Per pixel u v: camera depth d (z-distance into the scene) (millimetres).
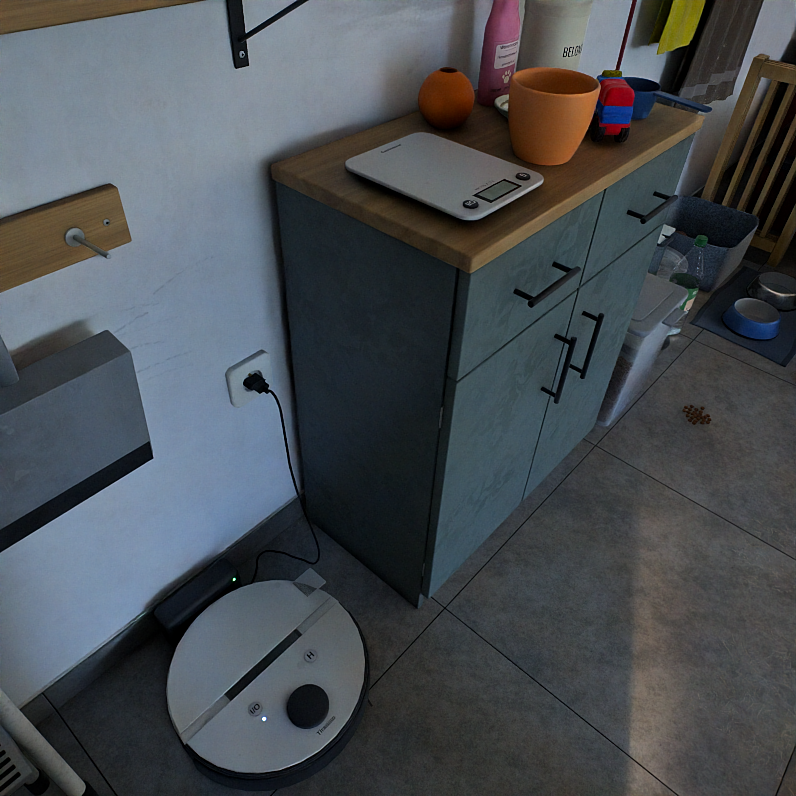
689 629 1260
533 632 1243
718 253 2057
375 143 939
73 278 760
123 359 755
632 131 1013
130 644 1170
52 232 698
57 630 1023
